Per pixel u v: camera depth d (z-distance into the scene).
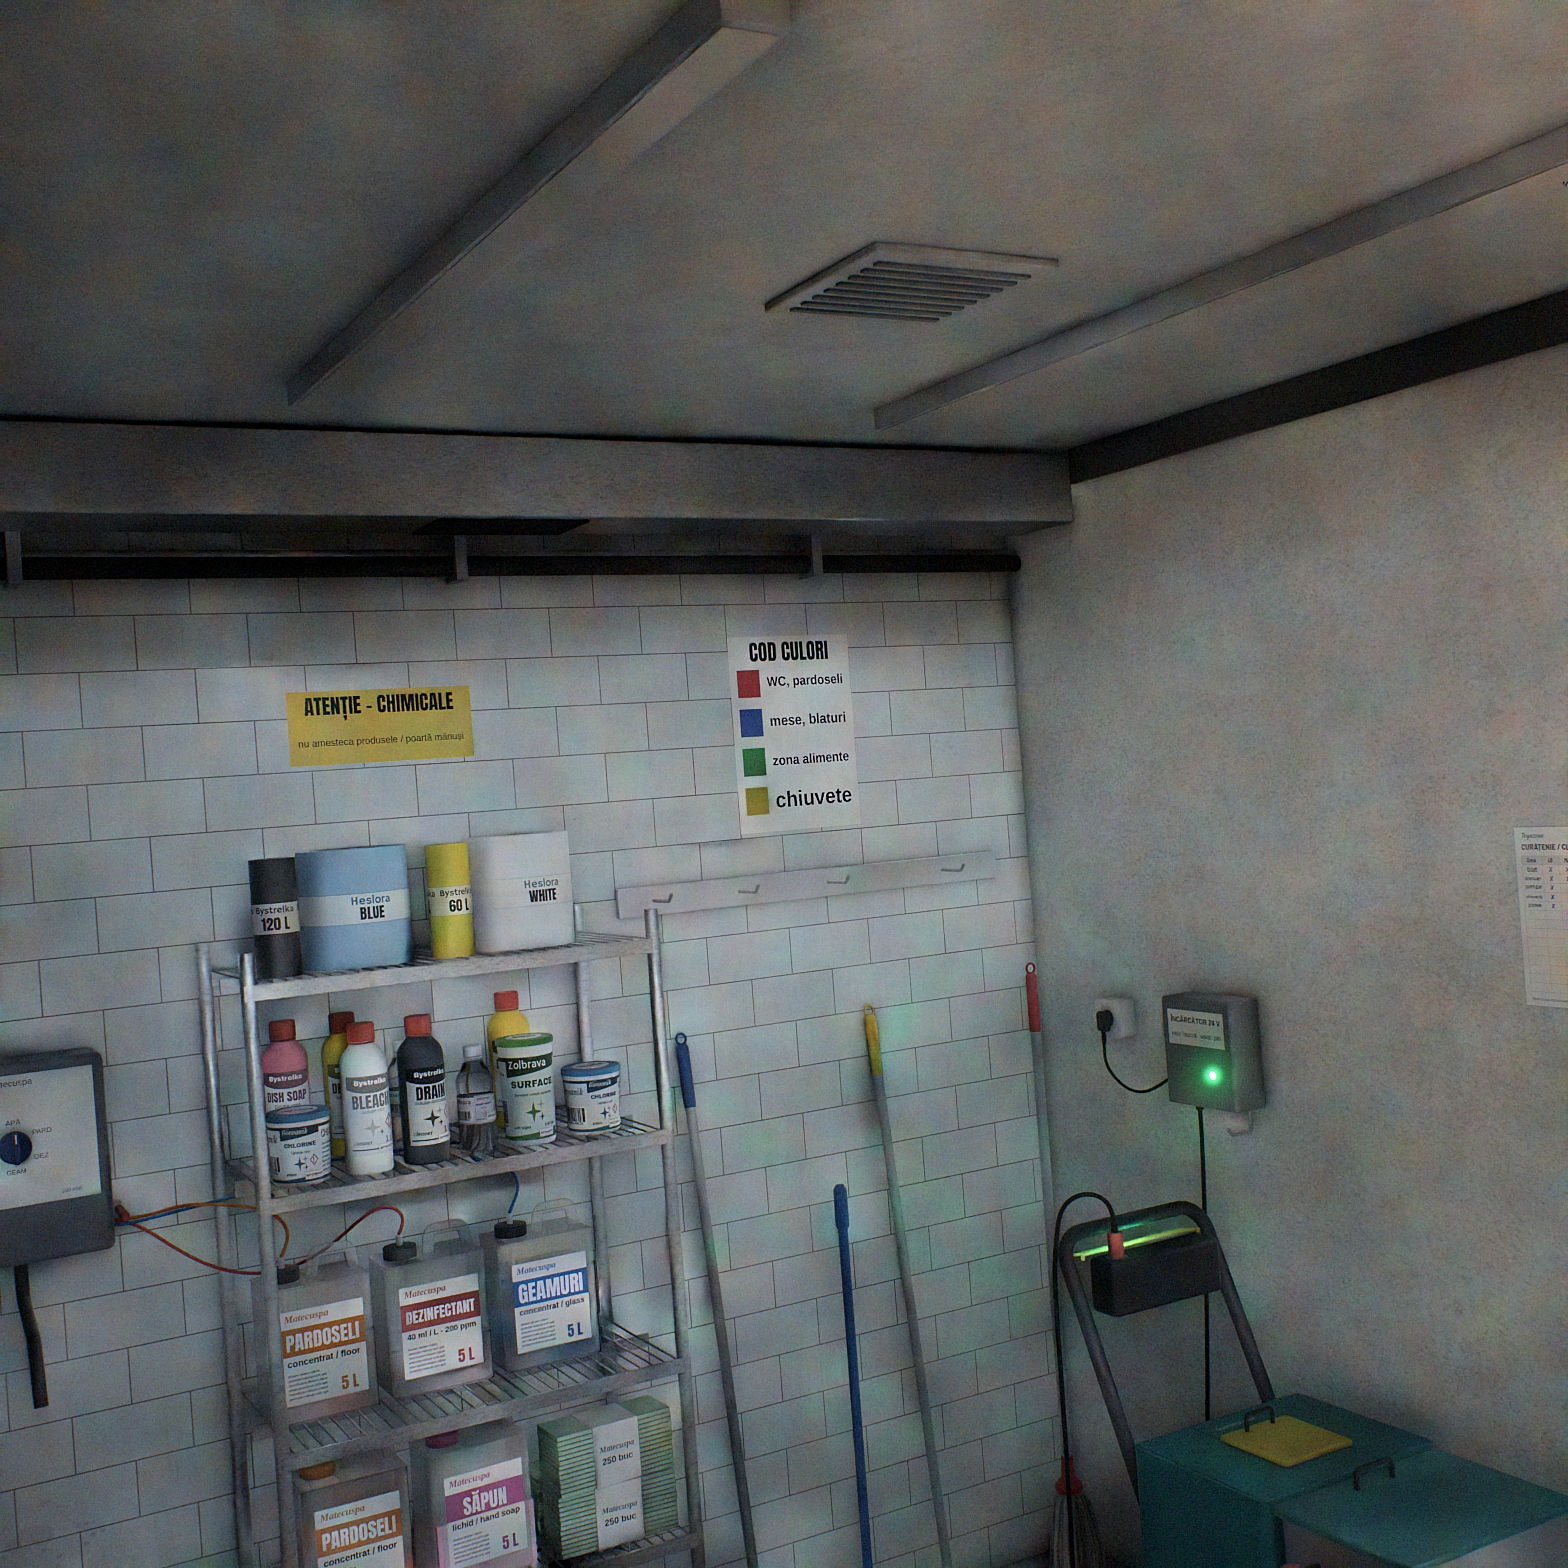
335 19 1.537
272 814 3.308
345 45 1.590
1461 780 3.061
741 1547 3.720
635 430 3.372
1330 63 1.803
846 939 3.901
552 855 3.201
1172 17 1.662
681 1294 3.255
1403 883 3.185
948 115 1.868
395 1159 3.195
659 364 2.865
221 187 1.922
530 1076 3.163
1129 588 3.778
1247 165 2.100
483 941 3.188
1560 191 2.293
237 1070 3.260
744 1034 3.770
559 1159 3.152
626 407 3.165
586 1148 3.177
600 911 3.621
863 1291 3.888
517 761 3.546
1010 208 2.196
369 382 2.842
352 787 3.383
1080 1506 3.929
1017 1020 4.116
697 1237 3.698
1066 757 4.000
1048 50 1.717
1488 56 1.815
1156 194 2.183
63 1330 3.100
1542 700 2.910
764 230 2.211
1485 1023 3.049
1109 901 3.901
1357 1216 3.330
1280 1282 3.517
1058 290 2.594
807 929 3.854
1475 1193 3.090
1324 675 3.317
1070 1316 4.117
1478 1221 3.088
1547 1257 2.969
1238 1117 3.591
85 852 3.147
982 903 4.081
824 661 3.900
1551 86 1.914
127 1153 3.162
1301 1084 3.434
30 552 3.084
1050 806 4.062
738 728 3.790
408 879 3.429
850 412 3.352
